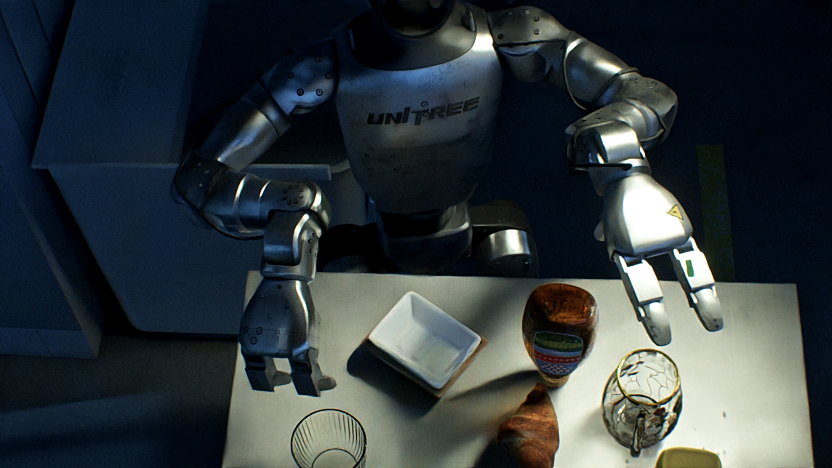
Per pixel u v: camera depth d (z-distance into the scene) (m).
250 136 1.505
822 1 3.069
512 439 1.478
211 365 2.581
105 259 2.349
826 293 2.615
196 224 1.510
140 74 2.183
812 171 2.787
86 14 2.269
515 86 2.948
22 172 2.142
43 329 2.503
